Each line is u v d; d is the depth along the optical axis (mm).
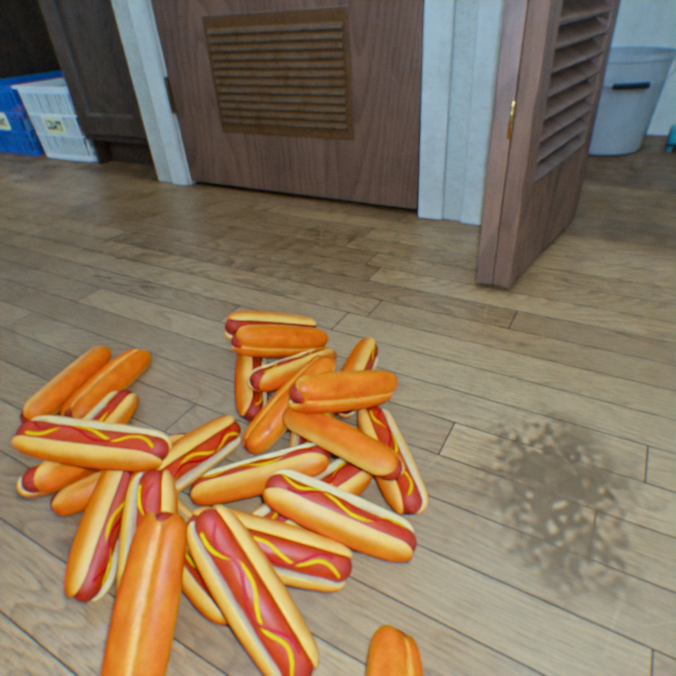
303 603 427
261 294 890
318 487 464
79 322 847
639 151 1485
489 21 884
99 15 1376
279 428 559
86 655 402
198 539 396
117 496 467
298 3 1051
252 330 634
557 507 490
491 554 453
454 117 1012
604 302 797
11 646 412
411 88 1026
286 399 569
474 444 564
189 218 1242
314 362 596
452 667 379
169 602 378
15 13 2026
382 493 516
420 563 450
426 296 848
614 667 372
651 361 667
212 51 1203
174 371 715
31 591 451
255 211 1255
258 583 385
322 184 1255
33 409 604
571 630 396
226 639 406
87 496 495
